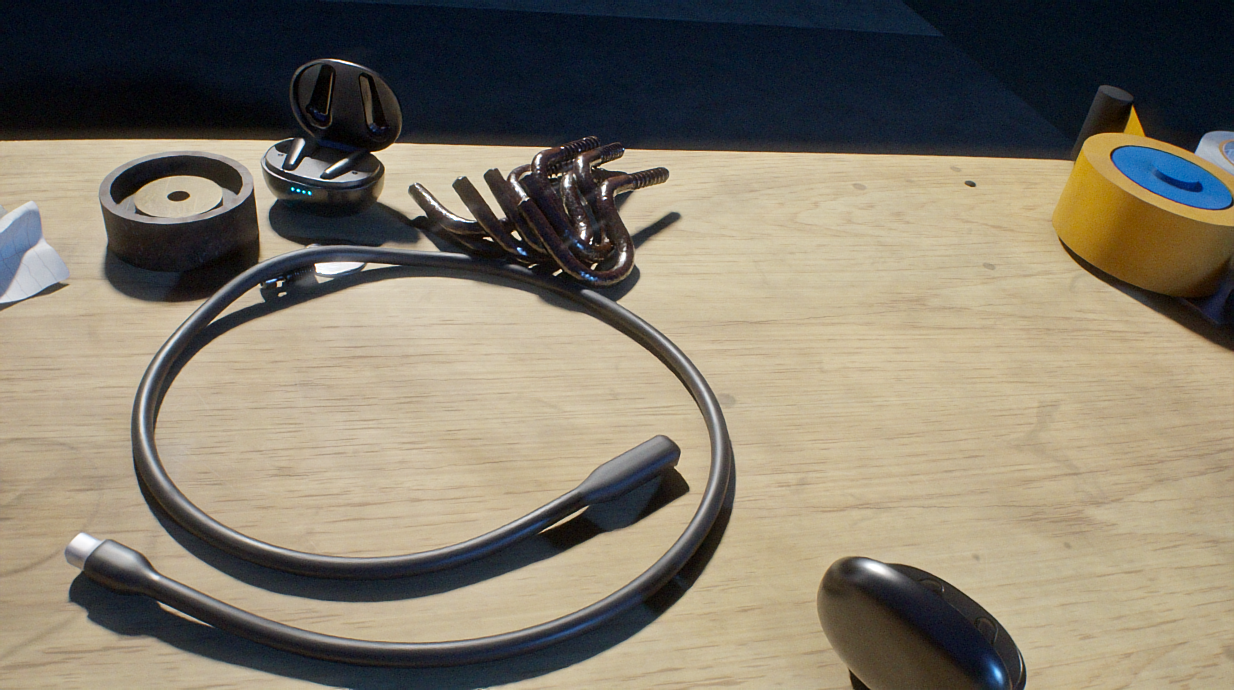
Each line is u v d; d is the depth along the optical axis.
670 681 0.304
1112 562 0.370
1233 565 0.376
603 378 0.417
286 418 0.373
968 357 0.466
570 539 0.344
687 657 0.312
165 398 0.373
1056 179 0.645
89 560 0.294
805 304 0.484
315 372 0.396
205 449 0.355
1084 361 0.477
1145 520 0.391
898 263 0.528
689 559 0.339
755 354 0.446
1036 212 0.601
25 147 0.508
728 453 0.380
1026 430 0.427
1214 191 0.535
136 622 0.294
